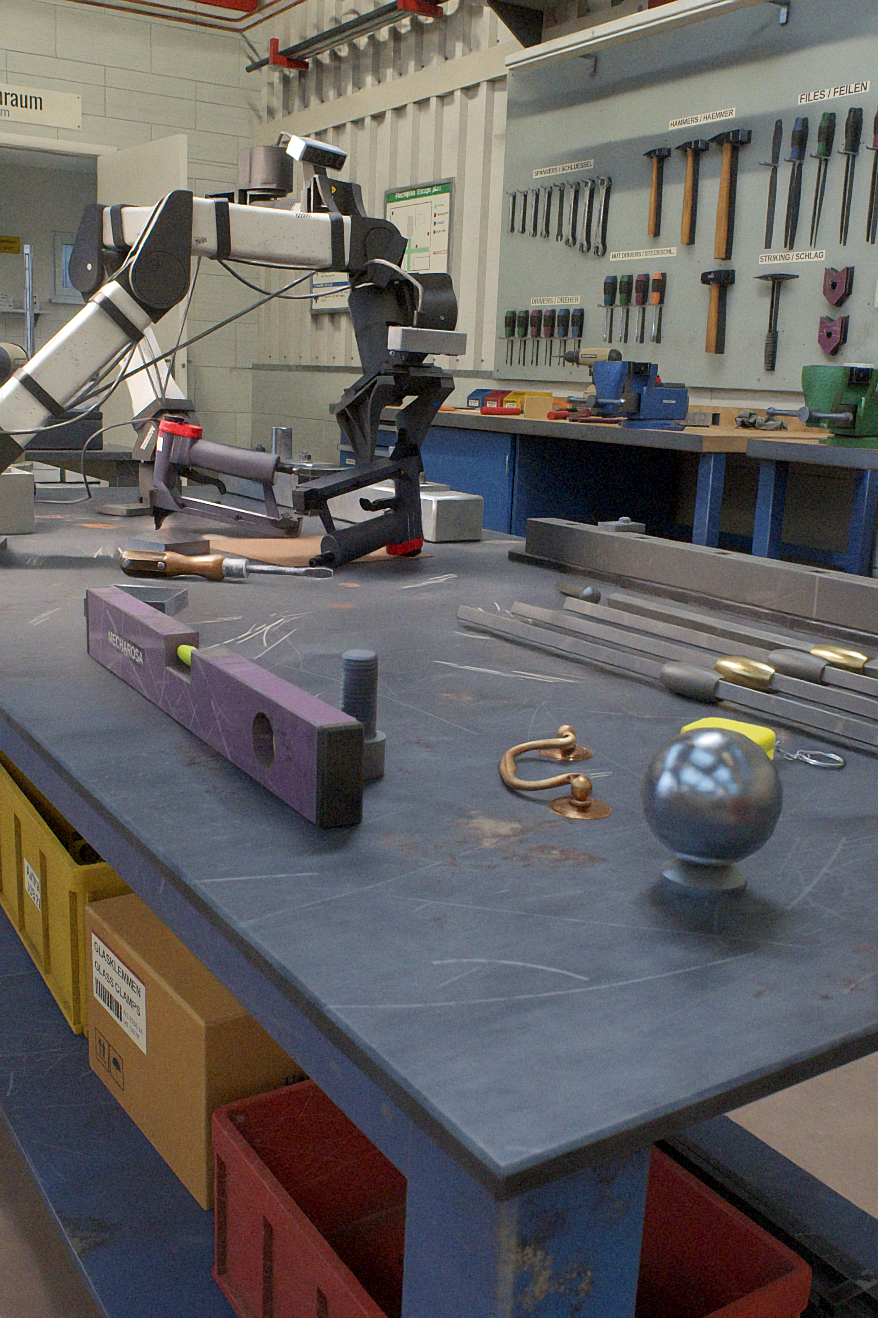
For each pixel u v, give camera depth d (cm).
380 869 53.6
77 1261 108.6
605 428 341.2
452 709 80.1
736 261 393.1
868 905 51.9
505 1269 37.5
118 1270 107.2
